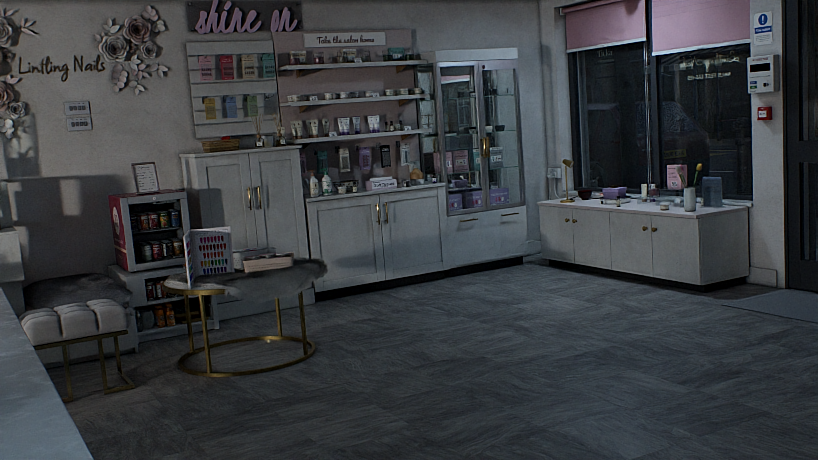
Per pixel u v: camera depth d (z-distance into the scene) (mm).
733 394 3951
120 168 6252
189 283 4778
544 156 8056
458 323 5658
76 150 6100
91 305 4857
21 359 945
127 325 4677
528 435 3638
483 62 7181
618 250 6635
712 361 4460
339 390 4436
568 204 7067
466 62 7102
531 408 3961
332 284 6675
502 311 5903
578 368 4507
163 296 5832
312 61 6839
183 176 6441
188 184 6345
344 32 6939
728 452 3320
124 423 4177
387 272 6895
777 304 5519
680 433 3540
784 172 5841
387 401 4208
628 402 3946
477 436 3669
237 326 6047
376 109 7143
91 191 6172
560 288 6505
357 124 6969
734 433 3500
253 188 6316
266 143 6494
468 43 7555
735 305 5573
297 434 3852
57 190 6064
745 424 3586
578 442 3523
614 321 5413
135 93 6257
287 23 6722
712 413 3735
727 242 6054
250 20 6580
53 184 6048
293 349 5314
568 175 7945
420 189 6973
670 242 6151
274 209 6415
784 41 5710
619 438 3534
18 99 5896
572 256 7131
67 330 4528
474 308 6055
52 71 5982
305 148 6875
